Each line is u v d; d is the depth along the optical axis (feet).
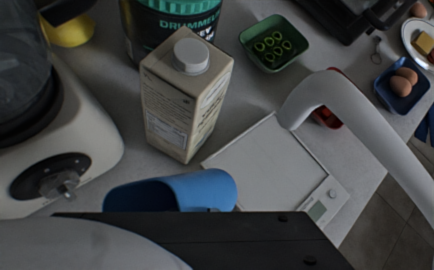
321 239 0.518
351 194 1.902
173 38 1.050
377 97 2.324
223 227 0.512
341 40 2.346
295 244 0.488
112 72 1.609
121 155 1.416
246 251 0.444
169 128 1.256
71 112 1.057
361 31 2.399
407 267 5.126
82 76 1.539
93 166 1.259
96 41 1.642
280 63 2.068
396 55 2.686
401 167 0.195
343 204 1.781
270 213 0.604
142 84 1.062
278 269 0.409
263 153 1.715
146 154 1.510
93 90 1.533
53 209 1.274
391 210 5.475
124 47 1.693
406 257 5.199
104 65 1.607
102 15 1.718
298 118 0.223
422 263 5.280
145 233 0.456
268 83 1.993
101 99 1.531
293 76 2.105
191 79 1.016
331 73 0.174
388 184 5.692
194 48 1.007
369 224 5.170
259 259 0.428
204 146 1.646
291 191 1.690
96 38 1.649
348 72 2.346
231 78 1.894
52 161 1.048
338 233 1.756
